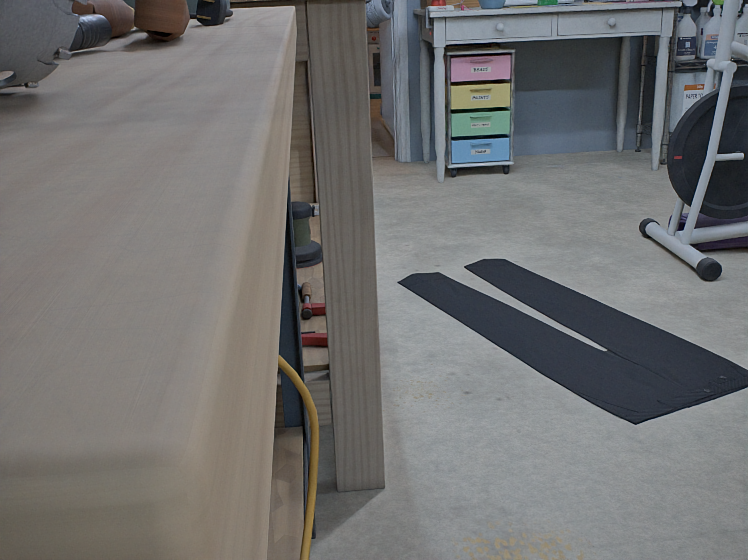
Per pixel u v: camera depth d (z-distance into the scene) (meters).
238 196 0.109
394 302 2.394
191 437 0.052
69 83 0.256
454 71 3.698
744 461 1.551
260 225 0.120
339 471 1.493
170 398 0.055
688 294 2.362
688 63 4.204
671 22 3.614
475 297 2.389
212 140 0.149
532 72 4.152
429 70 4.053
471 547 1.348
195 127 0.164
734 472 1.519
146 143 0.149
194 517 0.051
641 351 2.006
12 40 0.206
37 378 0.059
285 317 1.285
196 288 0.075
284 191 0.230
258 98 0.203
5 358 0.062
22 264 0.084
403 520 1.423
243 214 0.103
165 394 0.056
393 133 4.603
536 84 4.174
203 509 0.052
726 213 2.627
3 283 0.079
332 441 1.679
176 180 0.119
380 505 1.467
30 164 0.134
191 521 0.050
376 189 3.711
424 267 2.675
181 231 0.093
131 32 0.574
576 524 1.394
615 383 1.857
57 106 0.204
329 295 1.380
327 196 1.324
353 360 1.423
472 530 1.390
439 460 1.597
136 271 0.081
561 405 1.782
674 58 3.796
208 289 0.076
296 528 1.091
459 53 3.664
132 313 0.070
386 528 1.404
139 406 0.054
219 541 0.056
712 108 2.520
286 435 1.318
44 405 0.055
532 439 1.656
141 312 0.070
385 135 4.982
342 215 1.336
